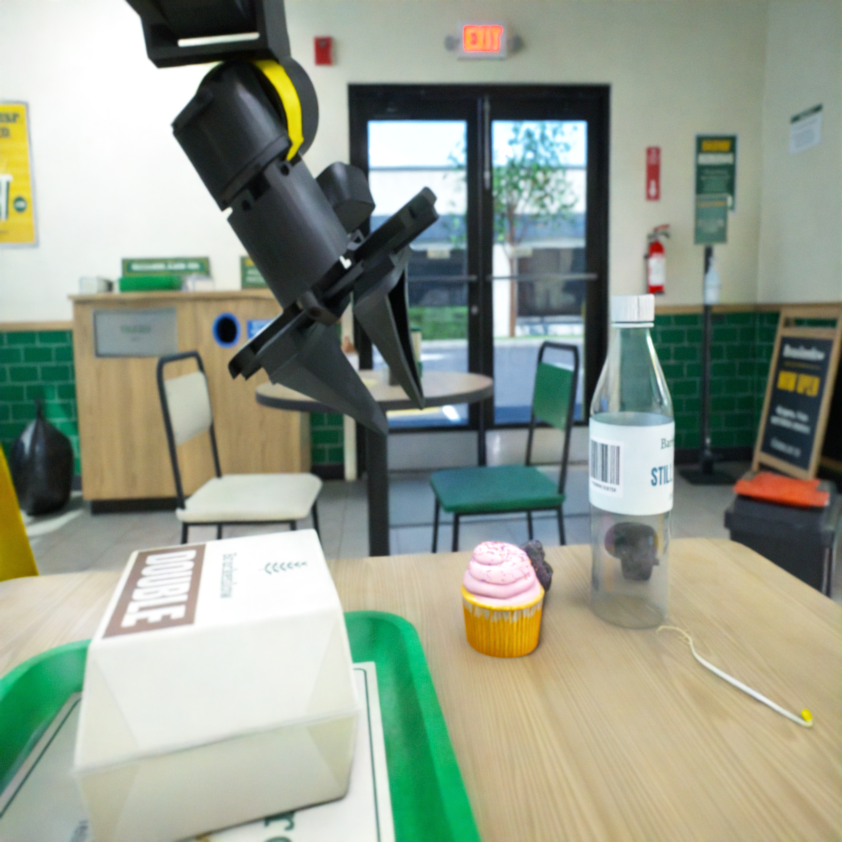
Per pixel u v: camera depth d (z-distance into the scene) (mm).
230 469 3592
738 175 4298
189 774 277
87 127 3926
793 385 3459
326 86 4025
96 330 3474
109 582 570
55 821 298
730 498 3654
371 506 2059
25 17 3846
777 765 329
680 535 3096
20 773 330
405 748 335
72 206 3957
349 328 4166
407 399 1676
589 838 286
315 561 350
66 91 3899
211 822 285
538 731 358
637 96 4196
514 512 1941
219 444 3575
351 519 3452
